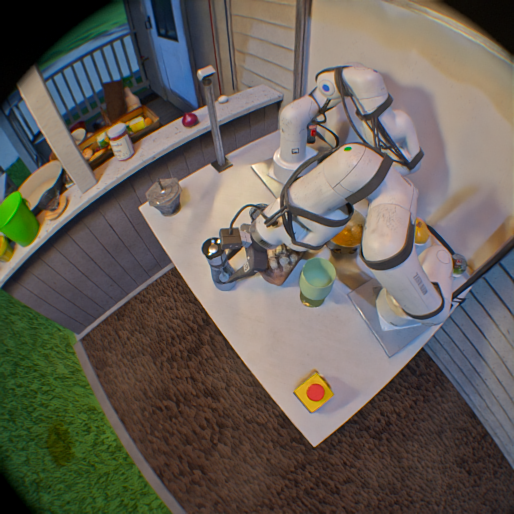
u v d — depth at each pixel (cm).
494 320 96.3
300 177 53.3
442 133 63.3
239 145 137.6
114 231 125.0
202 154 127.0
